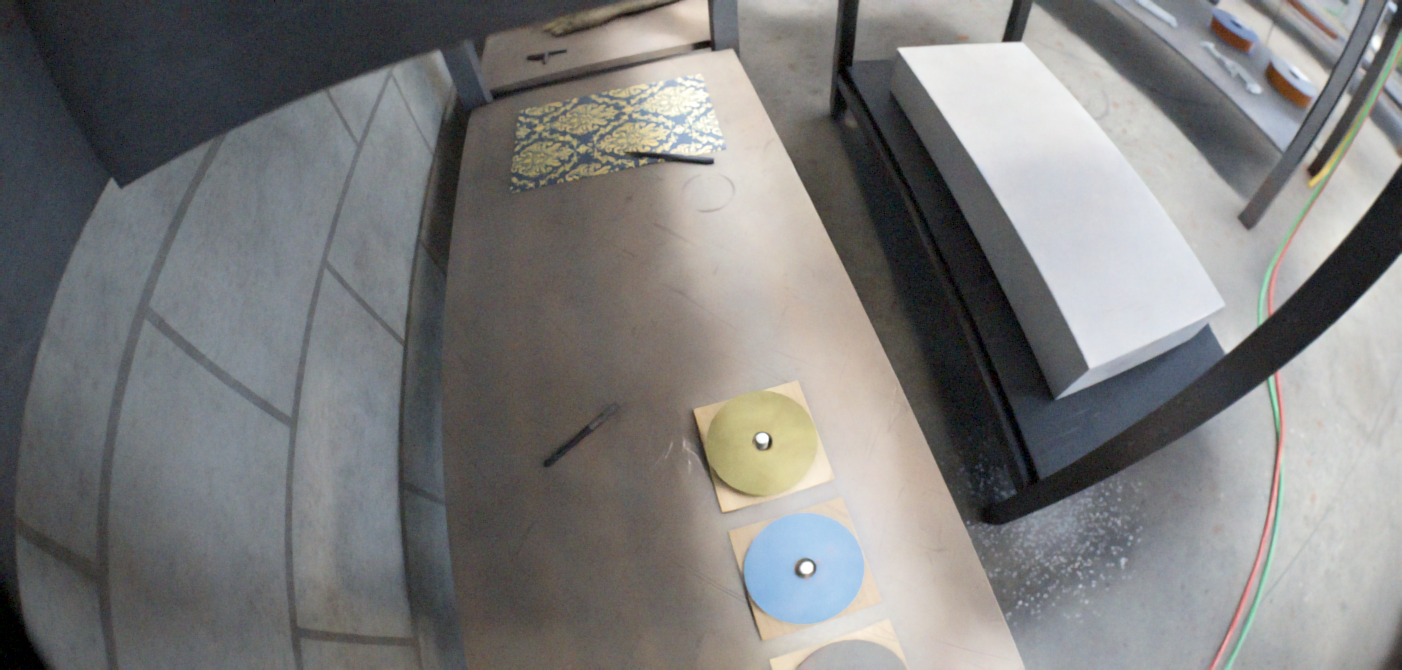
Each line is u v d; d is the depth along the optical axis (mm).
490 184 790
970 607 382
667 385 567
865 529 451
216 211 293
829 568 414
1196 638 399
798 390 554
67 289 110
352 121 580
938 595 396
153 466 148
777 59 1393
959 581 403
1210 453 614
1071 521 595
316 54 154
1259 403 649
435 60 942
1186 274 593
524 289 655
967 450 696
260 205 362
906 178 875
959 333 704
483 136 873
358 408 452
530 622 378
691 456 511
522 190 777
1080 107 852
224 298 285
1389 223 123
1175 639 413
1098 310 570
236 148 332
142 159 135
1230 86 972
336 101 541
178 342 216
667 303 641
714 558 436
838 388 560
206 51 127
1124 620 465
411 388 590
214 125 148
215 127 149
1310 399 617
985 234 751
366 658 264
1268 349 214
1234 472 576
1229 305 809
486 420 529
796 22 1533
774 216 732
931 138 893
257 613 177
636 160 813
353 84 591
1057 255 632
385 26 159
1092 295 586
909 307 874
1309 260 854
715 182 779
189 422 202
